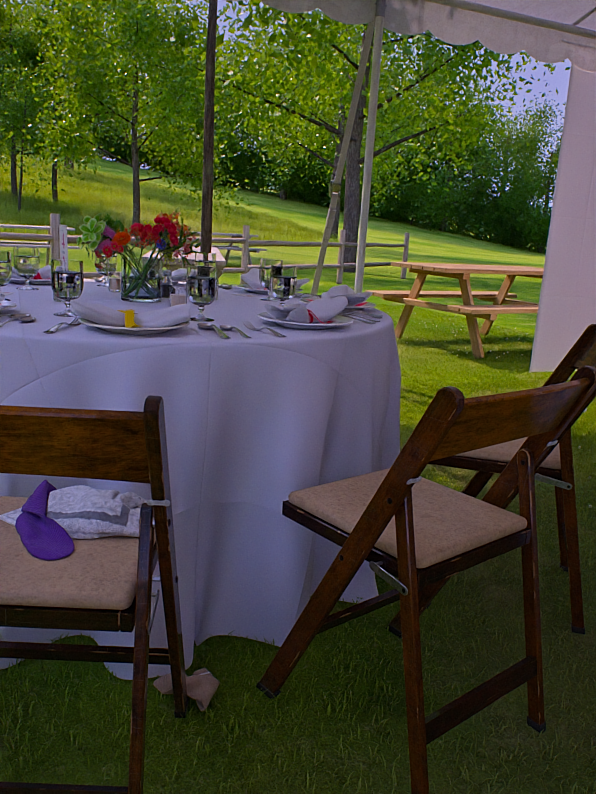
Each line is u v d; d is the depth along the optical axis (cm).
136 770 107.1
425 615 194.7
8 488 154.0
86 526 123.0
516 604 202.5
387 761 139.9
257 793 130.0
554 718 155.4
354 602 197.2
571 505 183.4
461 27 451.5
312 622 141.9
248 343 158.4
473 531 137.2
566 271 534.6
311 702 154.2
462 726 151.2
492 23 459.1
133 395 149.6
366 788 131.6
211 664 167.4
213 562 168.4
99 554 118.3
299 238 2900.8
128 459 96.9
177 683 139.2
